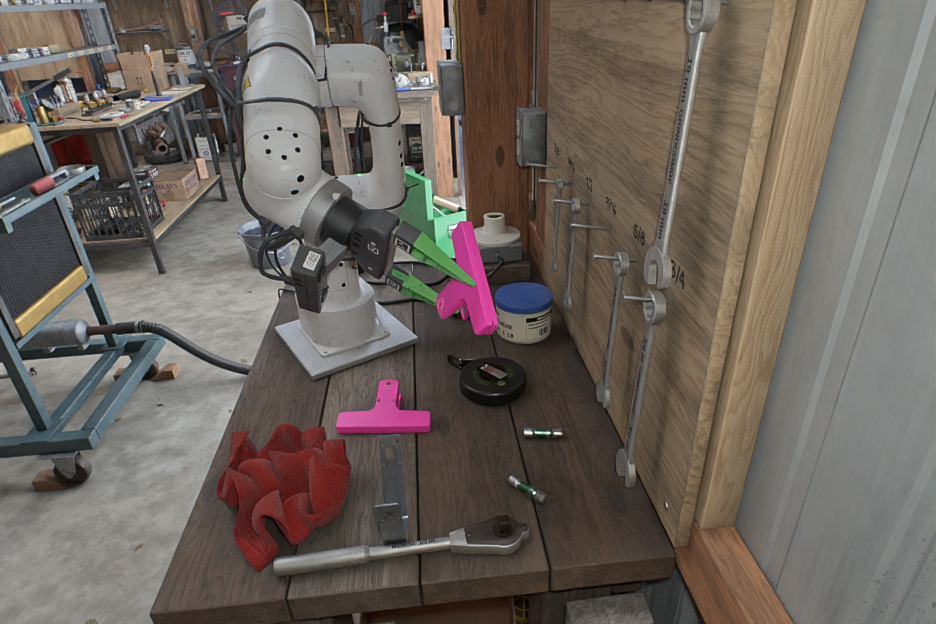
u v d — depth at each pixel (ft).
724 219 1.493
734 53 1.383
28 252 6.222
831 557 1.462
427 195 10.838
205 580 2.079
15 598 5.278
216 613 2.001
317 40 19.572
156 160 19.286
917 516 1.195
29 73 13.644
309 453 2.338
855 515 1.363
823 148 1.330
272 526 2.279
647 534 2.172
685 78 1.473
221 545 2.210
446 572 2.066
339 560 2.067
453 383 3.061
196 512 2.358
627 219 2.205
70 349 7.906
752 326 1.547
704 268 1.624
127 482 6.507
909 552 1.223
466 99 4.102
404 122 12.748
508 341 3.400
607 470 2.466
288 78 1.996
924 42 1.084
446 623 4.114
